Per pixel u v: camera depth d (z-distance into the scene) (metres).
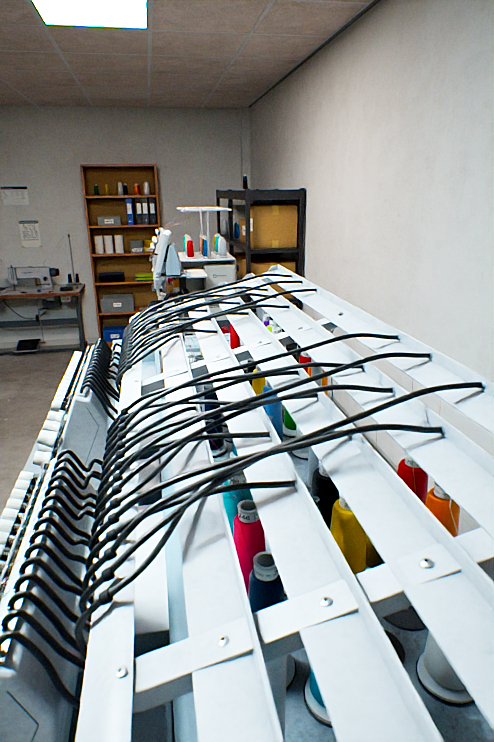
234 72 4.149
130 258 6.300
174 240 6.337
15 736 0.331
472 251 2.017
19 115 5.627
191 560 0.345
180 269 3.046
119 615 0.309
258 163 5.678
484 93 1.884
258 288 0.948
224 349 0.729
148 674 0.272
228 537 0.347
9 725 0.328
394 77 2.535
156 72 4.117
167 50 3.482
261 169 5.553
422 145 2.324
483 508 0.310
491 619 0.247
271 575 0.445
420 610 0.260
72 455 0.552
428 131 2.268
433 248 2.292
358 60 2.933
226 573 0.327
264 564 0.465
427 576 0.278
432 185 2.265
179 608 0.573
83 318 6.450
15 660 0.328
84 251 6.196
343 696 0.233
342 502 0.544
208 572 0.331
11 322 6.108
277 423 0.898
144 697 0.266
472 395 0.429
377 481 0.365
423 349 0.523
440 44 2.135
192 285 3.384
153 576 0.675
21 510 0.503
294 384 0.477
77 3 2.607
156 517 0.797
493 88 1.835
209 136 6.027
